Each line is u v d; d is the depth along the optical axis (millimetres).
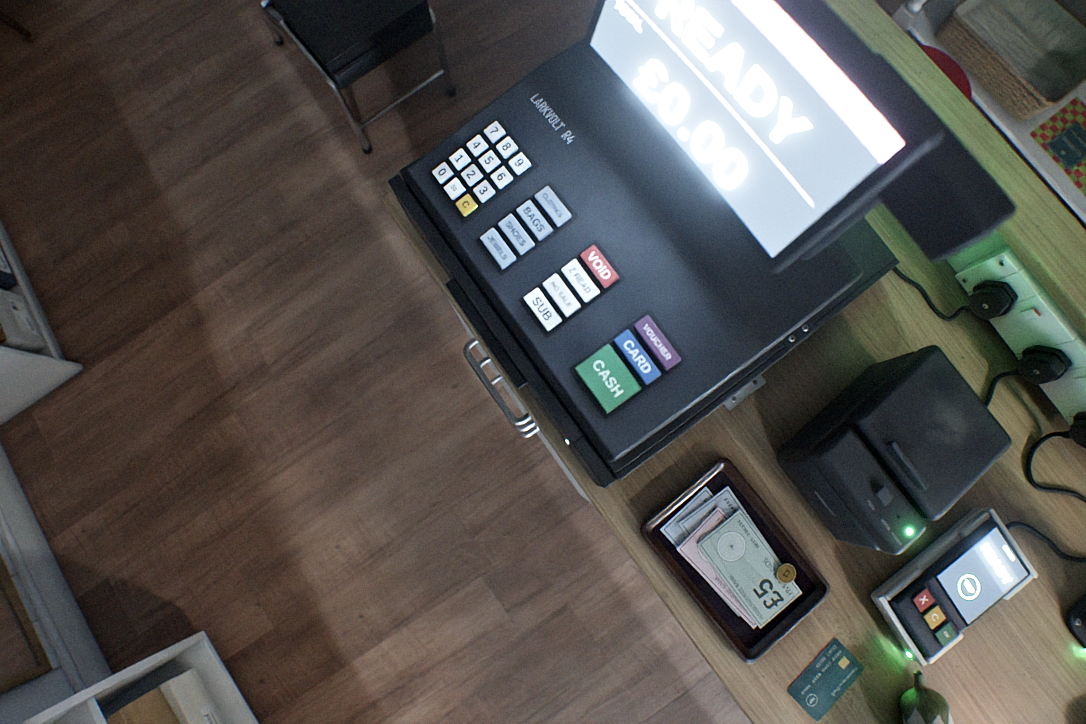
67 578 1491
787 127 379
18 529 1454
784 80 362
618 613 1496
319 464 1570
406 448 1582
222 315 1655
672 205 553
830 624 638
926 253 378
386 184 1743
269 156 1763
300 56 1842
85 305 1658
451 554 1525
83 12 1886
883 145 329
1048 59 1645
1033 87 1623
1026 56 1647
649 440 579
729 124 420
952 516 664
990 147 608
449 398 1611
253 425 1590
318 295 1669
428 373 1625
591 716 1439
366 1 1383
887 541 539
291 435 1585
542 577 1515
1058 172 1573
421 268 1688
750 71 379
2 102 1808
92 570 1497
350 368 1626
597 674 1462
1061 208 593
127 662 1448
